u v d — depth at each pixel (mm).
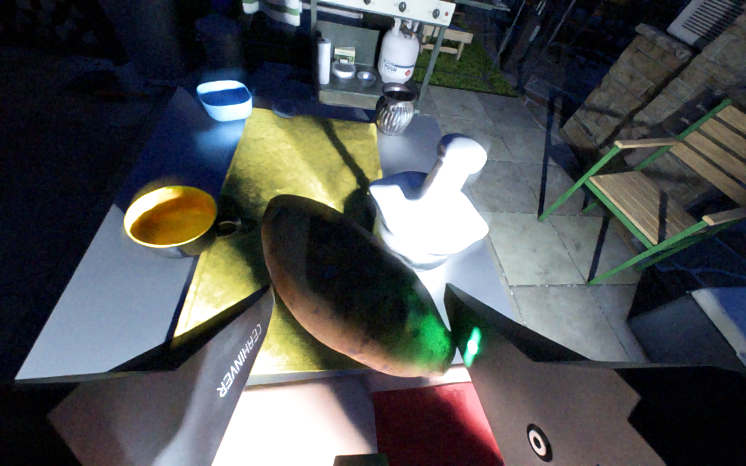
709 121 1499
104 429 51
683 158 1595
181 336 81
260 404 326
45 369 308
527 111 2970
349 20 2925
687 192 1835
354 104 2412
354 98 2468
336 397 345
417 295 108
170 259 405
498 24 4652
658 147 1979
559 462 65
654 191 1668
